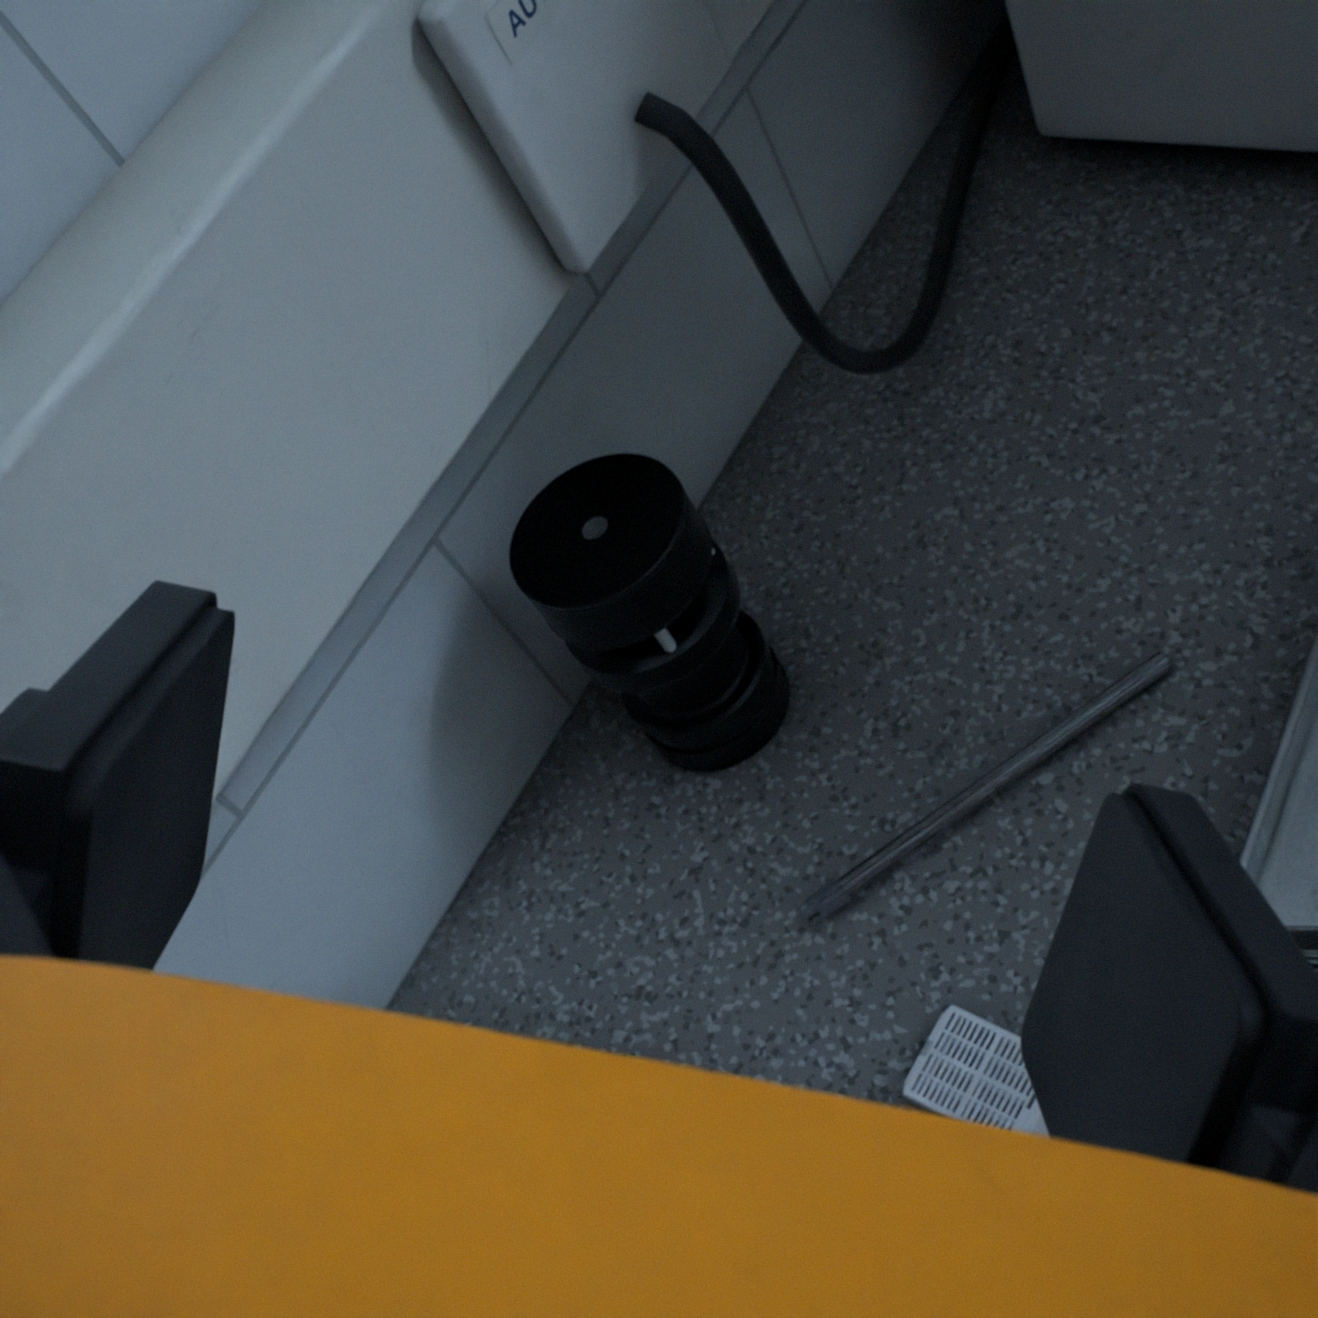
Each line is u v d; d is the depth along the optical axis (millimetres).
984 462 538
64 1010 74
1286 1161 107
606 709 544
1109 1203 77
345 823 474
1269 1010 112
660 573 435
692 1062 457
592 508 455
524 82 384
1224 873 129
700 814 504
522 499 501
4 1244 58
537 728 535
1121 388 533
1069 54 554
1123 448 518
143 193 348
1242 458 498
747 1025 456
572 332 500
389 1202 64
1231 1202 80
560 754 541
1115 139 577
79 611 333
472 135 388
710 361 562
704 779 511
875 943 455
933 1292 66
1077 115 576
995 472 534
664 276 530
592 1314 60
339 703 460
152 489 340
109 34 354
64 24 345
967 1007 433
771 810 494
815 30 563
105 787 108
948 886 456
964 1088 415
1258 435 500
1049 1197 76
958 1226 72
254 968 459
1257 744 443
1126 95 557
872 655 512
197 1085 70
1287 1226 79
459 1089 74
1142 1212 77
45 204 351
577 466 467
